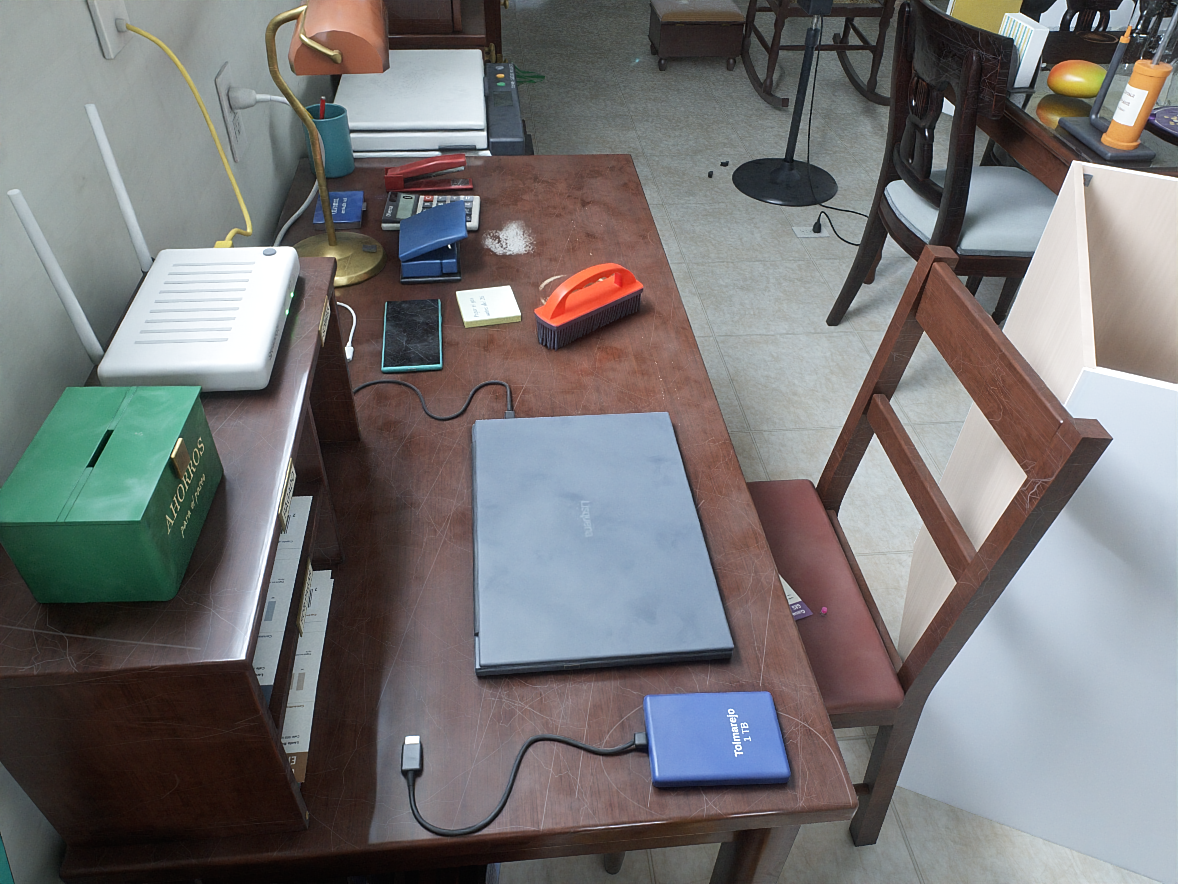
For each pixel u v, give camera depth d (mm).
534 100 3888
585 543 850
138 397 559
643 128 3679
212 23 1148
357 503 909
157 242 922
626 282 1168
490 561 829
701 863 1388
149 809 608
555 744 710
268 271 763
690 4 4119
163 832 631
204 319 703
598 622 779
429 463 959
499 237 1351
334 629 789
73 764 561
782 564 1253
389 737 710
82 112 764
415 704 734
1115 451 970
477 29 2017
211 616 521
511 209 1424
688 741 699
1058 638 1163
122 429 536
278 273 761
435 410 1028
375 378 1072
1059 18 3093
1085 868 1399
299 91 1675
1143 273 1397
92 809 600
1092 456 853
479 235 1354
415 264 1225
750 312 2618
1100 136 1720
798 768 700
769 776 680
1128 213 1353
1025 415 921
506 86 1820
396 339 1121
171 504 523
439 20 1967
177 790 595
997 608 1172
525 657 749
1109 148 1675
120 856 633
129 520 479
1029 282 1421
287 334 745
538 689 748
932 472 2102
